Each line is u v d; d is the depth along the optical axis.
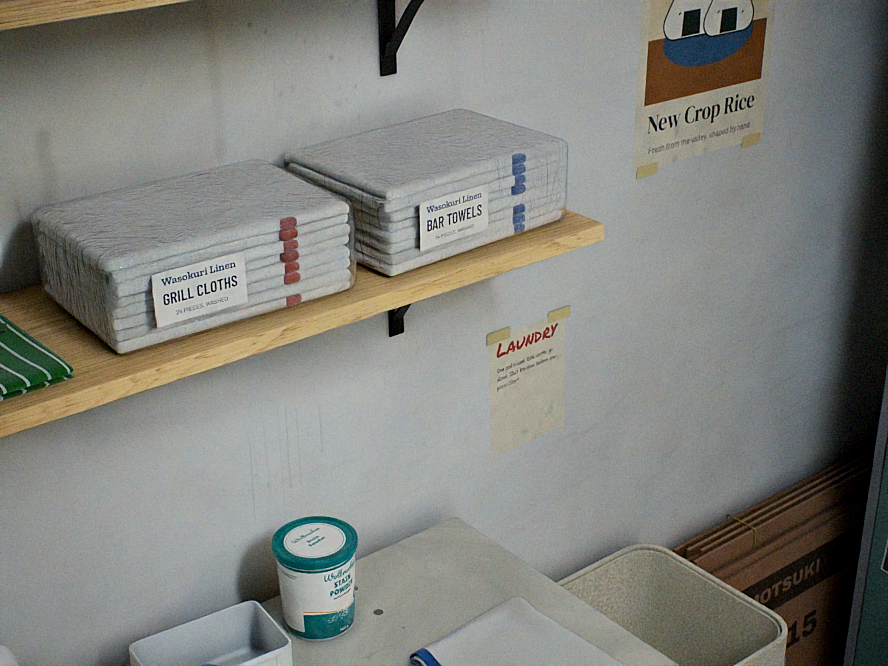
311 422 1.814
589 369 2.138
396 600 1.823
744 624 2.197
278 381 1.755
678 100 2.051
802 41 2.191
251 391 1.733
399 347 1.867
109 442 1.625
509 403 2.047
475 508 2.081
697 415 2.364
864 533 2.436
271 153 1.629
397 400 1.900
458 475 2.032
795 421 2.570
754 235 2.289
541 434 2.118
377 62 1.680
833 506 2.621
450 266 1.520
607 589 2.307
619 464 2.271
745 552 2.484
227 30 1.536
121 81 1.476
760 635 2.175
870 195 2.467
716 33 2.053
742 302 2.333
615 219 2.056
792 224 2.346
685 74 2.041
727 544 2.439
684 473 2.399
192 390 1.675
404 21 1.631
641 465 2.311
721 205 2.205
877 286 2.588
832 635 2.730
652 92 2.009
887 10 2.306
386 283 1.479
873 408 2.737
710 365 2.337
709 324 2.295
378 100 1.701
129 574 1.711
